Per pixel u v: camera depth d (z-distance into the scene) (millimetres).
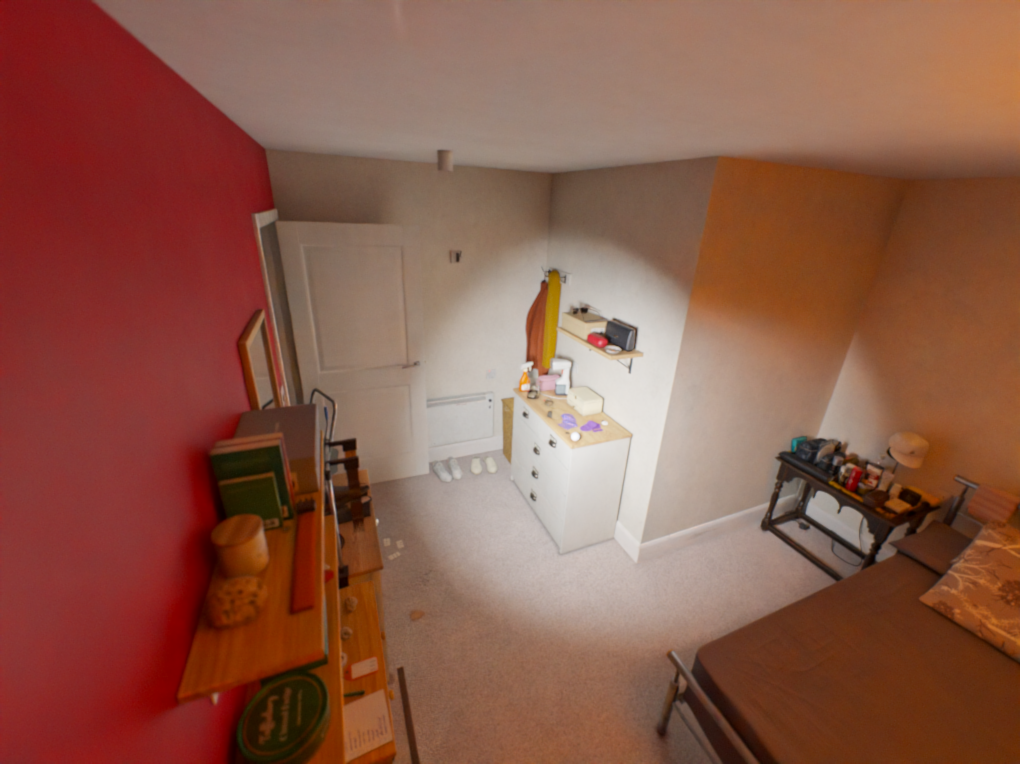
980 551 2000
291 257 2625
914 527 2569
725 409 2584
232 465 875
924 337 2504
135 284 649
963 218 2295
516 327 3625
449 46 735
